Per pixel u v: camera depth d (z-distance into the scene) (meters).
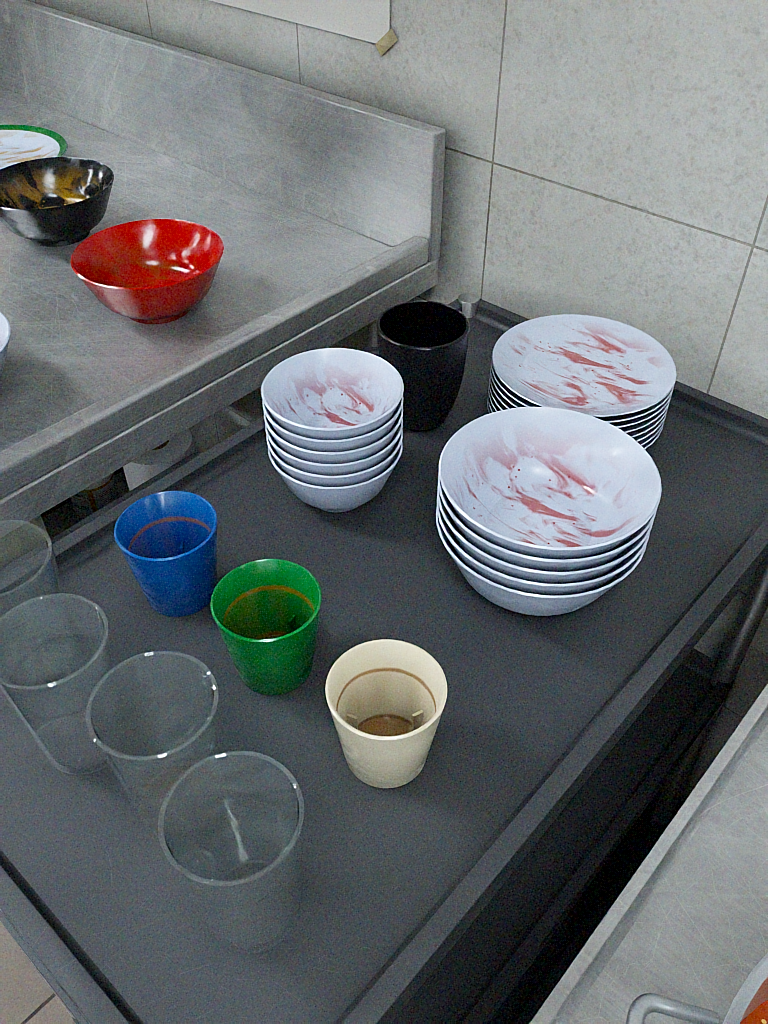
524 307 1.032
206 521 0.678
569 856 0.895
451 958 0.823
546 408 0.690
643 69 0.795
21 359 0.895
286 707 0.622
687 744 0.973
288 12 1.039
